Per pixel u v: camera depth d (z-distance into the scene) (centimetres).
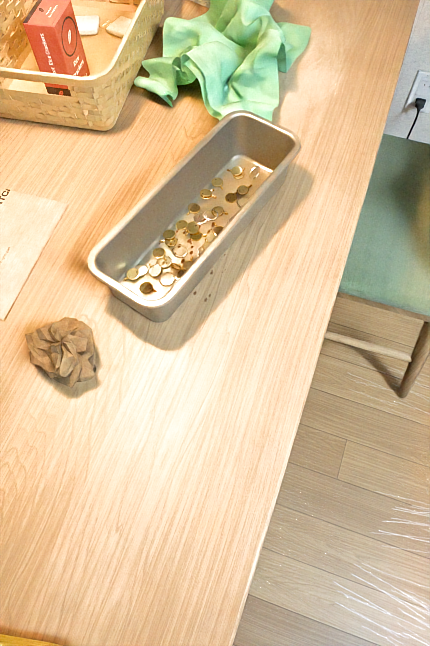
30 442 50.3
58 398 52.4
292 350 54.7
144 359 54.4
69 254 60.7
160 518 47.0
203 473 48.8
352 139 69.2
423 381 127.6
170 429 50.8
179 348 54.9
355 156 67.7
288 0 84.5
